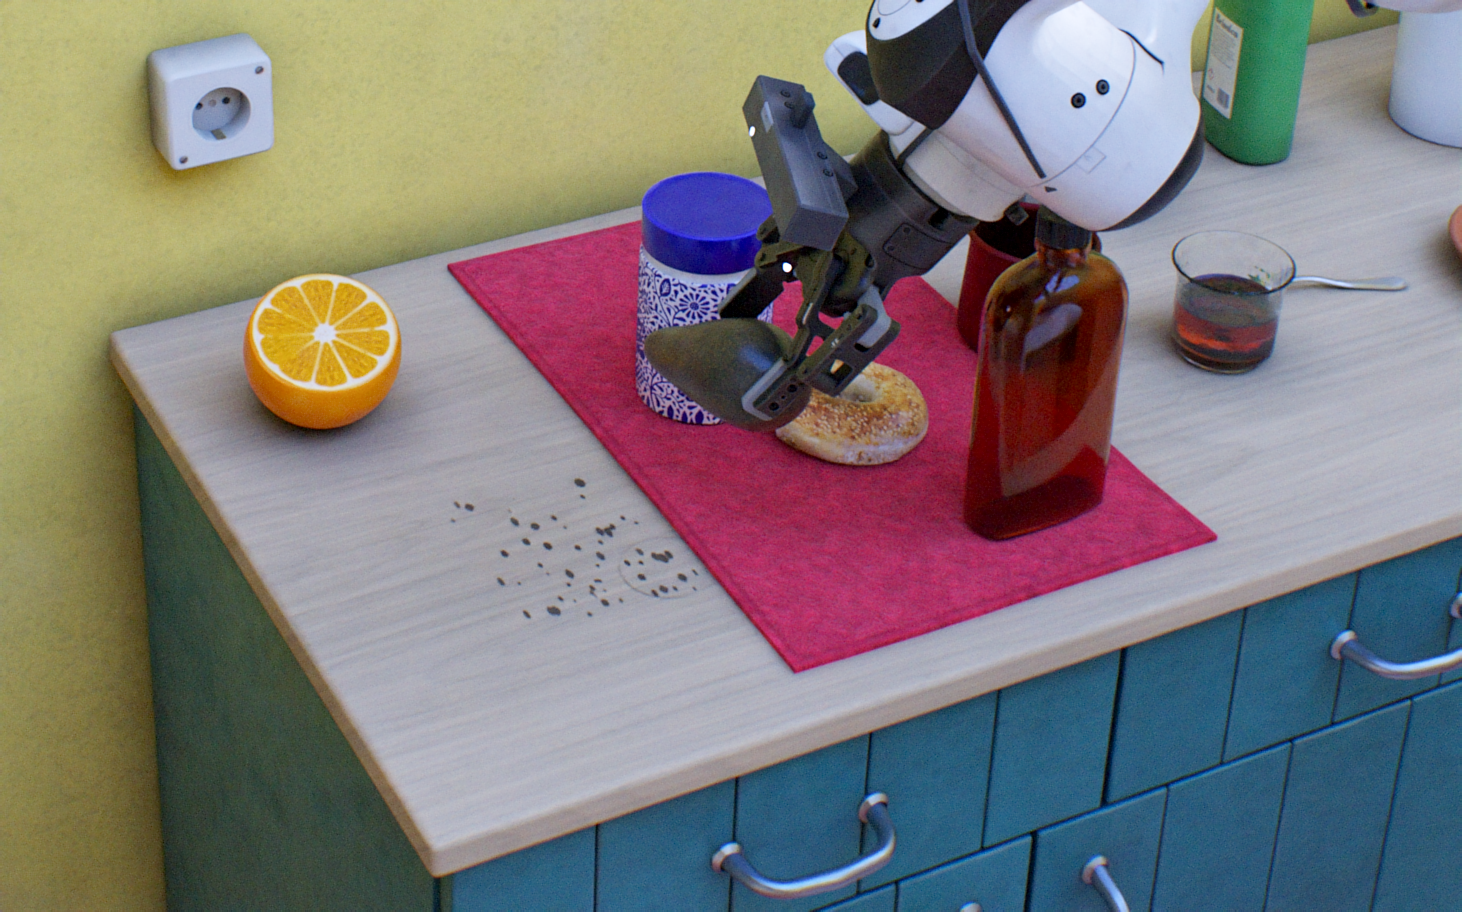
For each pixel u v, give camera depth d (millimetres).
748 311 1653
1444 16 2086
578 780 1506
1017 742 1662
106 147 1839
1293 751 1791
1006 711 1645
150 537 1952
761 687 1574
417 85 1927
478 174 1984
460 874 1500
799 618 1622
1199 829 1782
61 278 1868
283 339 1757
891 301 1921
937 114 1396
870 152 1551
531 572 1662
